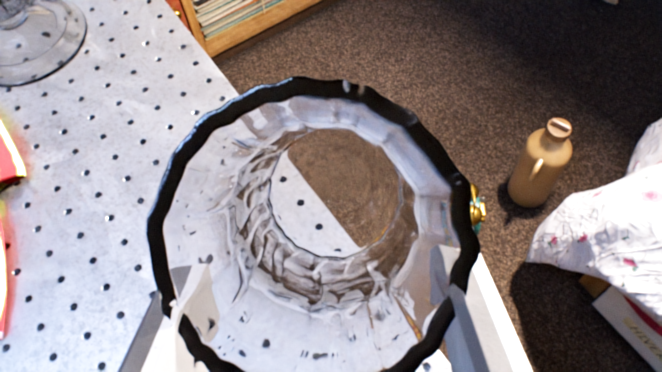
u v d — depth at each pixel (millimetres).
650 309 828
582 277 1167
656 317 829
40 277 414
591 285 1153
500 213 1278
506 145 1369
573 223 974
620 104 1420
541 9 1597
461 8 1610
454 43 1543
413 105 1441
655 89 1440
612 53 1506
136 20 546
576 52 1512
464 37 1553
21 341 390
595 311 1156
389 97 1456
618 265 873
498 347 101
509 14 1591
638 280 845
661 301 819
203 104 491
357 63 1519
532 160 1140
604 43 1525
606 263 891
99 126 483
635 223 850
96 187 452
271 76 1506
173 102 493
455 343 119
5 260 415
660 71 1469
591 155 1347
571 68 1484
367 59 1524
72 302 404
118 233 430
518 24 1571
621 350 1115
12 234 433
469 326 108
